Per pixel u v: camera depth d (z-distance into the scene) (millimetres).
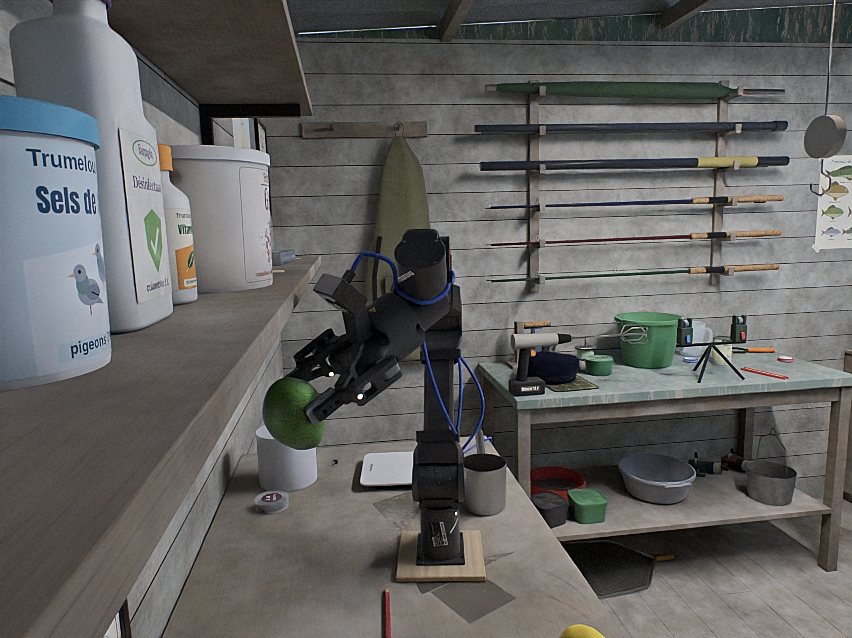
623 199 2564
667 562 2421
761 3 2500
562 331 2617
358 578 921
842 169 2681
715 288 2686
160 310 423
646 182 2566
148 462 165
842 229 2727
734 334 2223
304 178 2370
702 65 2521
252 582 919
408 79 2366
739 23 2515
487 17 2355
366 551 997
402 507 1149
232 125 1569
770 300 2733
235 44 818
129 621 669
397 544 1016
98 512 137
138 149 392
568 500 2386
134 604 721
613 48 2459
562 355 2269
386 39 2332
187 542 958
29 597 105
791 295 2744
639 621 2072
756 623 2043
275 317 445
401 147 2331
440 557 940
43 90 348
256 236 648
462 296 2532
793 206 2677
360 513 1131
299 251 2410
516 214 2509
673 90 2406
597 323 2634
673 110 2534
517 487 1221
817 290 2758
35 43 344
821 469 2910
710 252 2656
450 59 2377
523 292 2566
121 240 371
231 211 617
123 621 655
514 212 2507
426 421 978
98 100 355
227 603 869
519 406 2021
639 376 2278
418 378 2560
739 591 2220
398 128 2347
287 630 807
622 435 2735
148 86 877
